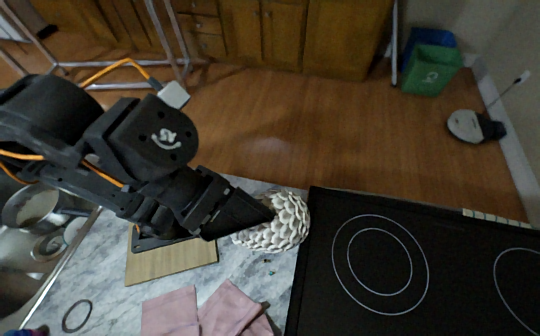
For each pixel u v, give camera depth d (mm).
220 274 568
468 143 1945
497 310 524
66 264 579
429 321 513
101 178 433
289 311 540
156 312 523
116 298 540
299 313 521
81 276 565
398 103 2204
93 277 564
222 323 513
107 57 2590
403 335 499
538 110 1678
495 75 2155
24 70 1987
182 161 213
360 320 513
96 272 570
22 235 783
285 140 1956
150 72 2447
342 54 2075
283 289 551
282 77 2410
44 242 779
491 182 1744
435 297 538
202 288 551
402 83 2295
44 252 766
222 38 2195
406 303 531
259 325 494
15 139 215
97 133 179
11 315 518
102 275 566
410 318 516
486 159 1857
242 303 533
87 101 225
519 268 572
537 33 1804
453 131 1956
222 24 2105
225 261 584
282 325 513
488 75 2233
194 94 2263
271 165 1819
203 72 2450
